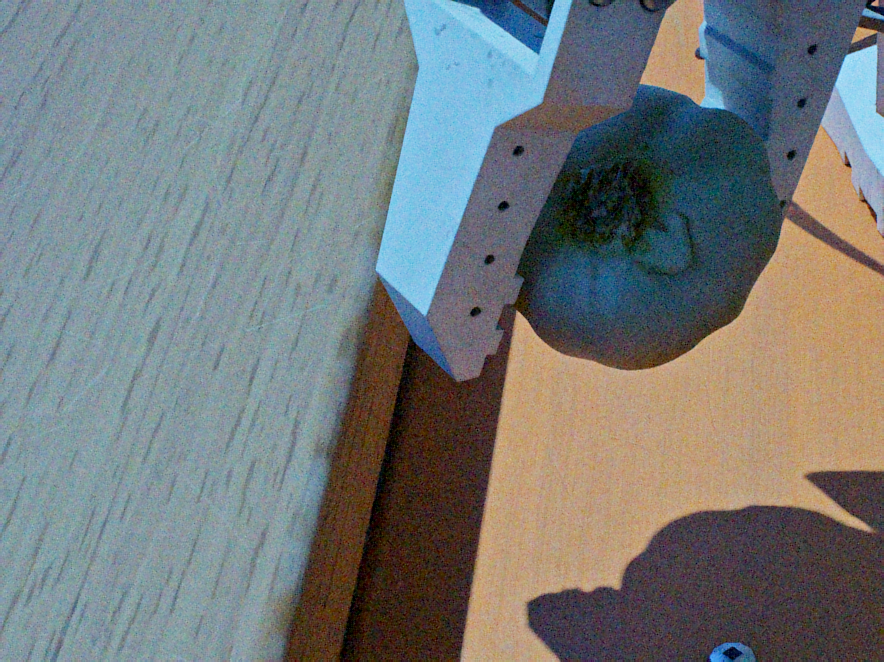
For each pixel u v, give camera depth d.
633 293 0.388
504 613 0.424
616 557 0.434
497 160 0.377
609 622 0.420
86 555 0.369
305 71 0.489
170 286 0.428
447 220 0.384
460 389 0.480
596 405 0.472
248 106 0.479
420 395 0.479
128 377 0.407
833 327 0.486
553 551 0.437
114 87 0.490
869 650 0.409
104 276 0.433
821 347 0.481
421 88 0.390
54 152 0.471
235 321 0.417
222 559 0.365
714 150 0.392
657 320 0.388
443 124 0.385
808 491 0.445
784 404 0.467
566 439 0.464
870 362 0.475
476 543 0.441
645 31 0.367
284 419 0.393
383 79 0.483
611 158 0.396
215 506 0.376
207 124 0.475
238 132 0.471
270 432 0.390
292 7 0.512
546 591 0.428
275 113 0.476
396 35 0.498
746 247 0.388
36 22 0.516
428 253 0.389
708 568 0.430
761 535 0.436
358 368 0.410
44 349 0.415
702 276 0.388
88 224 0.448
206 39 0.504
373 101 0.476
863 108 0.525
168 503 0.378
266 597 0.358
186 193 0.454
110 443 0.392
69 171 0.464
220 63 0.495
